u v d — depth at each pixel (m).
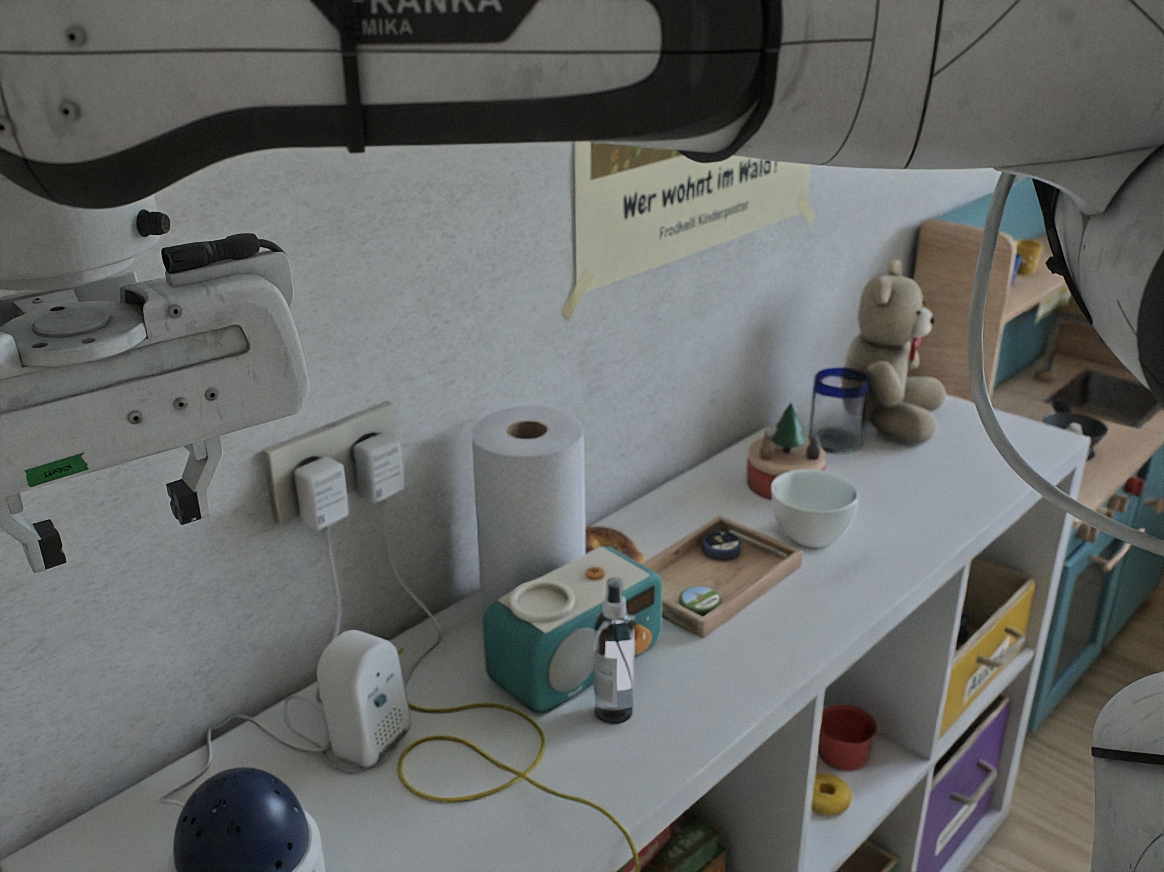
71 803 1.042
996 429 0.491
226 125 0.325
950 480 1.575
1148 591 2.503
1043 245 2.238
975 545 1.453
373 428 1.155
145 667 1.055
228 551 1.084
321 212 1.043
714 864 1.393
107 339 0.476
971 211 2.027
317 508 1.090
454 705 1.162
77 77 0.310
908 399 1.740
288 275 0.542
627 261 1.389
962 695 1.663
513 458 1.167
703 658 1.226
